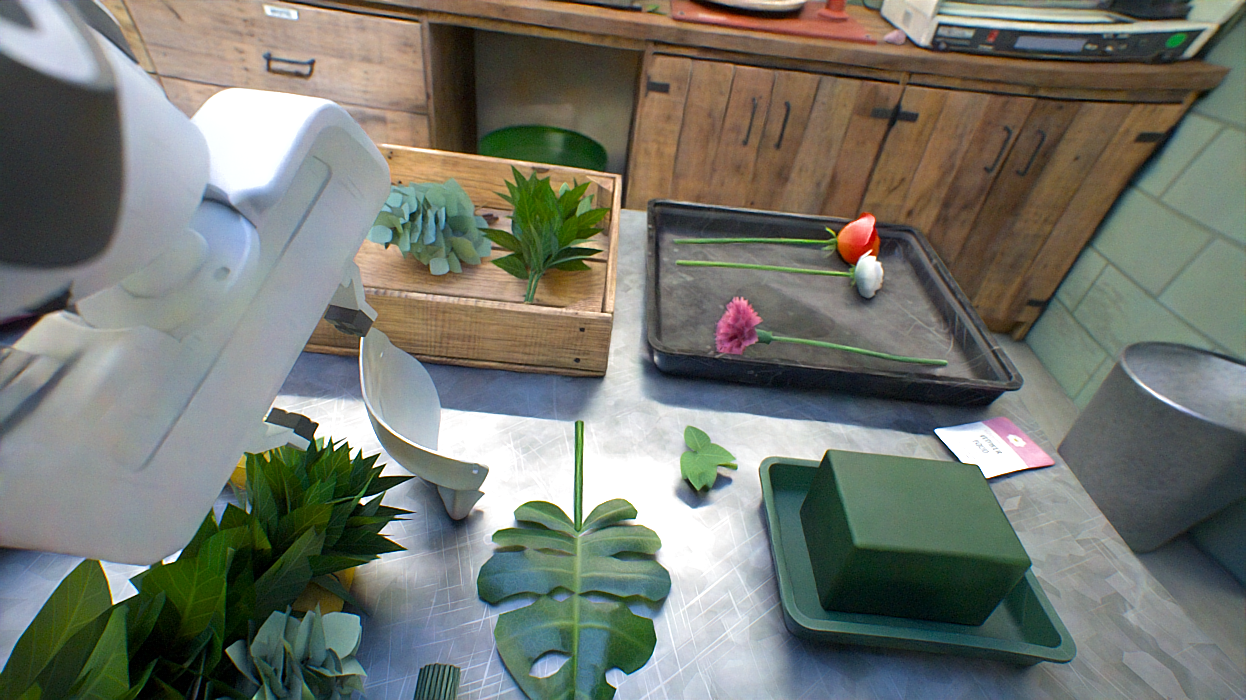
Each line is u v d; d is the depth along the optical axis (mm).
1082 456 1647
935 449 592
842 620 446
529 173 798
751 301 740
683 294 735
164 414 251
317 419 536
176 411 255
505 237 669
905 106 1849
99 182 119
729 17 1826
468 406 565
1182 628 488
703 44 1757
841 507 431
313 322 309
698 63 1787
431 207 660
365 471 397
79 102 115
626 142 2537
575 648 409
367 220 330
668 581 443
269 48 1792
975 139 1902
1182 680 460
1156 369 1676
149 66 1838
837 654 431
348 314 351
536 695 385
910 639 412
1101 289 2060
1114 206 2057
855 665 427
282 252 287
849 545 413
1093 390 2048
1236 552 1675
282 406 543
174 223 210
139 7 1755
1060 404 2114
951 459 584
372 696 380
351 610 417
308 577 362
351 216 320
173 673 309
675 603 445
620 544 464
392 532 463
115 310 250
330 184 304
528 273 724
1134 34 1812
